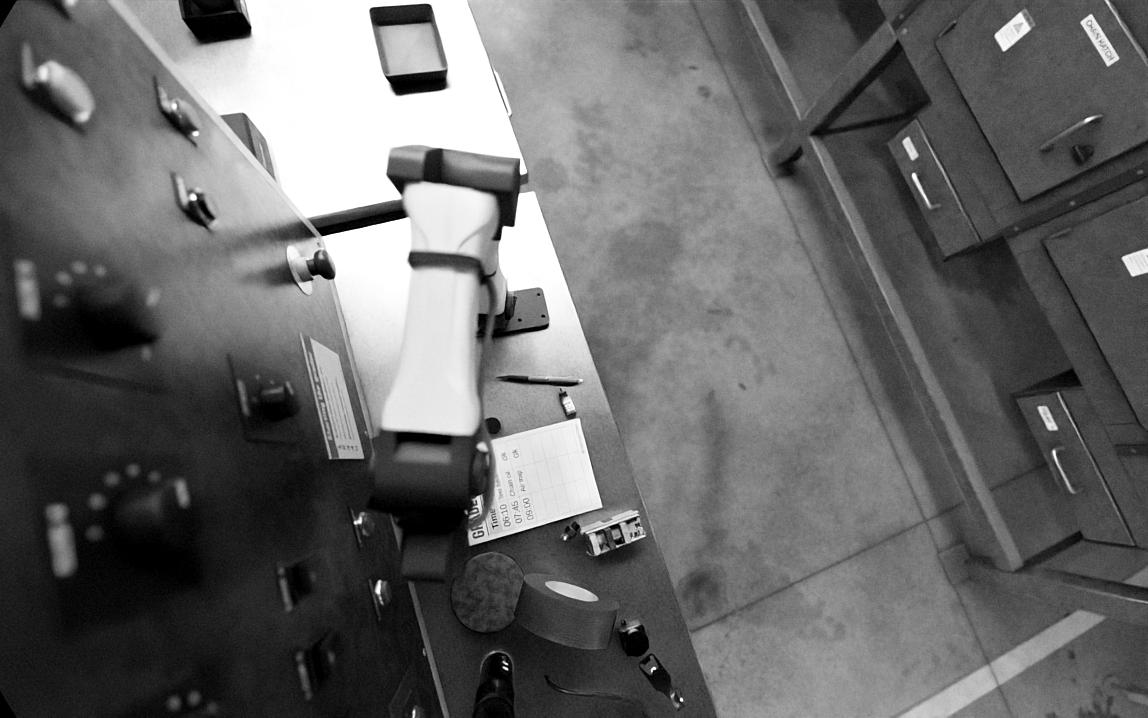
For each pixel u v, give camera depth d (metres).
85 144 0.267
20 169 0.217
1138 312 1.041
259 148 0.722
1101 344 1.122
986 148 1.247
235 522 0.299
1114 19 0.934
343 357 0.651
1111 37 0.948
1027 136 1.140
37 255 0.212
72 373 0.213
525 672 0.664
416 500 0.331
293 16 0.840
